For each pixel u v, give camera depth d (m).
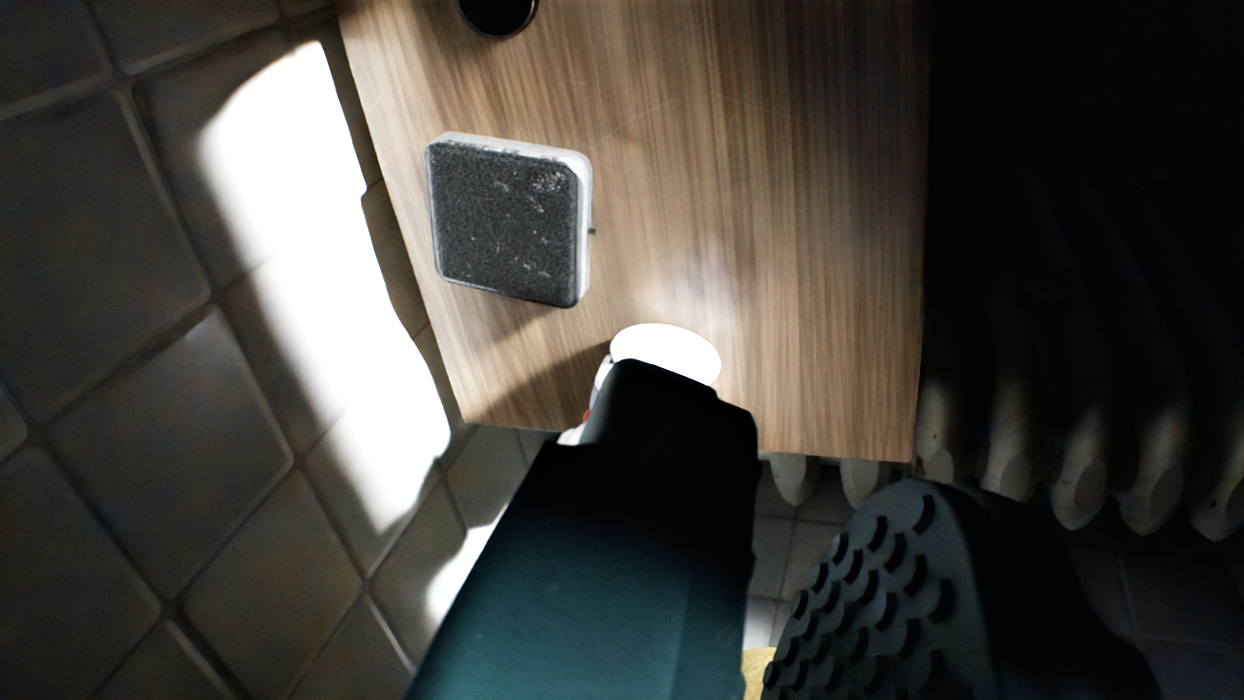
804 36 0.311
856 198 0.348
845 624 0.057
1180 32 0.869
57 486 0.263
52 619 0.261
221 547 0.346
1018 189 0.878
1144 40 0.890
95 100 0.267
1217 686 0.525
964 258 0.998
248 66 0.342
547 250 0.395
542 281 0.408
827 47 0.311
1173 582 0.612
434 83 0.378
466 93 0.376
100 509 0.282
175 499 0.319
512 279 0.414
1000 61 0.970
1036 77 0.966
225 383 0.346
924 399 0.603
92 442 0.278
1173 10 0.857
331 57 0.397
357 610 0.449
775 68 0.324
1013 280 0.680
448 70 0.371
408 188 0.423
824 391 0.418
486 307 0.458
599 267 0.416
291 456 0.392
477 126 0.386
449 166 0.383
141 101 0.287
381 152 0.414
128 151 0.284
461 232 0.405
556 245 0.392
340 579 0.433
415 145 0.404
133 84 0.283
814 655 0.060
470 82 0.372
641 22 0.329
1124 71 0.920
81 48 0.259
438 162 0.383
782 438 0.448
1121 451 0.560
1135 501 0.566
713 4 0.315
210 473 0.338
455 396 0.550
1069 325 0.615
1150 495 0.548
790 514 0.767
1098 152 0.942
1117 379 0.649
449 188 0.391
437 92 0.381
